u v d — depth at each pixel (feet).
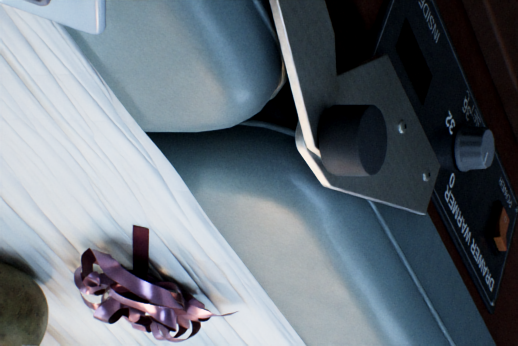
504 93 2.927
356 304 2.114
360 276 2.046
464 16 2.731
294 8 1.649
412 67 2.426
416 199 2.106
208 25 1.584
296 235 1.963
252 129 1.890
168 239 2.112
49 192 2.116
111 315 2.192
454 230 2.669
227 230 2.028
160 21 1.578
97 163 1.968
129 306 2.181
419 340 2.235
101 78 1.725
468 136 2.640
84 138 1.903
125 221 2.107
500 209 2.916
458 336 2.379
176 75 1.674
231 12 1.594
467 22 2.750
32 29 1.677
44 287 2.521
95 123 1.845
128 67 1.696
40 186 2.110
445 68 2.593
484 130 2.643
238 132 1.896
